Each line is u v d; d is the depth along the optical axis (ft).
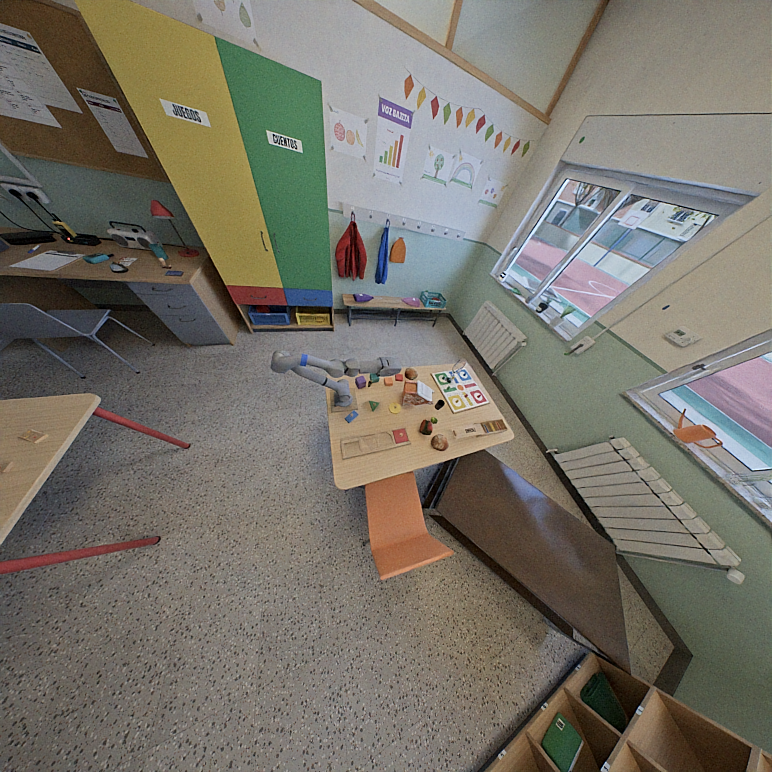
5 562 1.761
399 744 2.621
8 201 3.876
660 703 2.642
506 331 7.006
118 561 3.058
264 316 7.127
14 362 4.489
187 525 3.524
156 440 4.229
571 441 5.656
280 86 3.020
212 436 4.556
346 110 4.185
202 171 3.520
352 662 2.989
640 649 3.846
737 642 3.291
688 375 3.740
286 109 3.219
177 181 3.530
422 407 3.766
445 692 2.999
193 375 5.387
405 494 3.563
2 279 4.031
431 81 4.150
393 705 2.817
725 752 2.183
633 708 2.971
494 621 3.658
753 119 2.739
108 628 2.659
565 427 5.779
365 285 8.000
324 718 2.623
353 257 6.567
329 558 3.716
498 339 7.388
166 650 2.666
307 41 3.408
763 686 3.077
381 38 3.574
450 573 3.985
